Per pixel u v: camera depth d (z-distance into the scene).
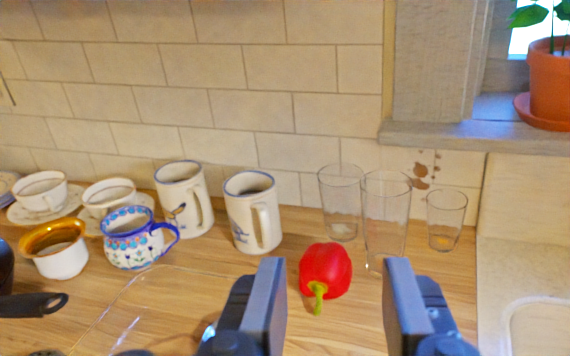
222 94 0.791
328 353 0.586
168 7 0.738
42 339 0.648
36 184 0.931
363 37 0.667
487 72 0.746
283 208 0.866
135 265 0.719
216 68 0.768
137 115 0.873
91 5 0.779
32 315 0.602
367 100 0.715
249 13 0.701
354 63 0.691
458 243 0.742
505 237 0.735
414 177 0.761
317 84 0.727
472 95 0.671
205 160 0.879
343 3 0.652
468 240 0.746
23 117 0.968
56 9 0.805
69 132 0.951
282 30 0.699
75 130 0.943
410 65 0.655
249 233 0.730
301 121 0.771
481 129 0.657
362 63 0.688
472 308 0.628
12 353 0.633
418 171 0.751
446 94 0.661
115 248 0.704
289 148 0.806
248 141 0.825
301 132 0.782
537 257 0.702
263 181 0.762
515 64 0.728
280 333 0.123
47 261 0.706
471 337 0.589
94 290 0.721
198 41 0.752
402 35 0.638
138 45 0.791
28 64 0.889
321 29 0.680
